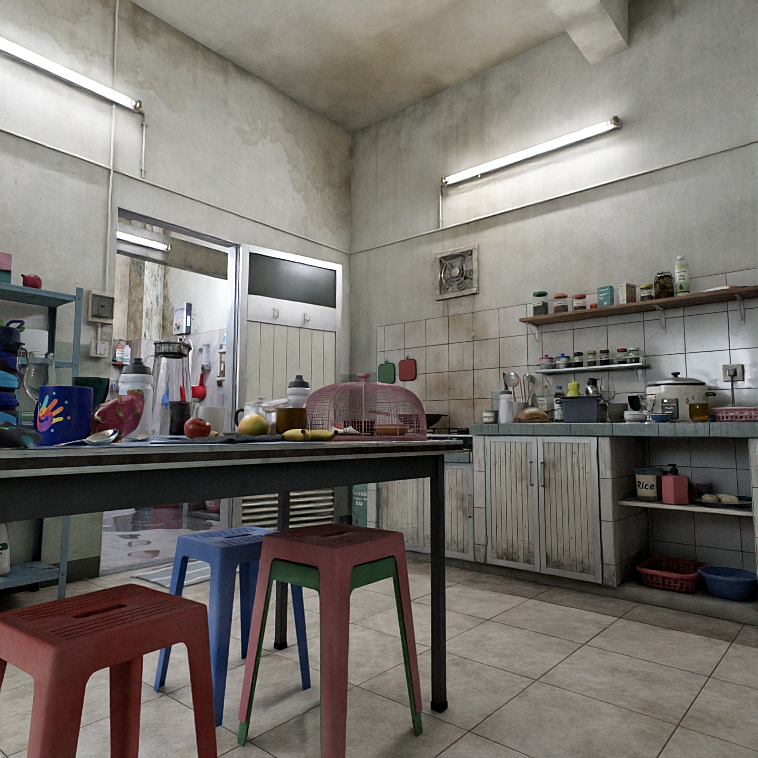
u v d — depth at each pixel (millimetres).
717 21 3080
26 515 844
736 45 3013
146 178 3395
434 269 4159
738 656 2018
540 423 2931
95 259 3139
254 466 1158
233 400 3784
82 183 3113
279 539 1449
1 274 2582
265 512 3915
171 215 3503
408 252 4331
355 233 4713
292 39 3696
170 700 1662
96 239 3150
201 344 6090
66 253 3028
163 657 1718
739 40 3006
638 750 1418
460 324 3968
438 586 1619
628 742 1453
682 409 2710
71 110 3096
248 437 1168
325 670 1288
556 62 3659
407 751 1399
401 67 3967
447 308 4059
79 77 3067
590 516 2752
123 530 4468
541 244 3627
